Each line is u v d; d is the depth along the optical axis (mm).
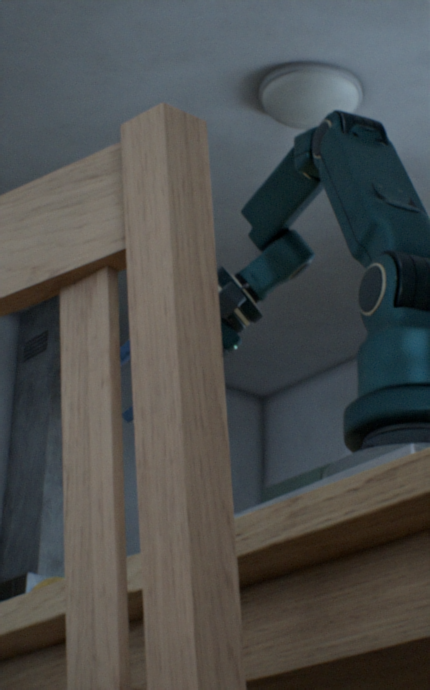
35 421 5042
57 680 1324
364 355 1224
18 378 5222
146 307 791
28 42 3882
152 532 752
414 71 3967
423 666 1397
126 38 3861
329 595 1080
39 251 867
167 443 758
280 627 1111
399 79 4002
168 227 792
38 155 4384
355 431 1196
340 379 5664
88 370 830
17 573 4840
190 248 798
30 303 882
